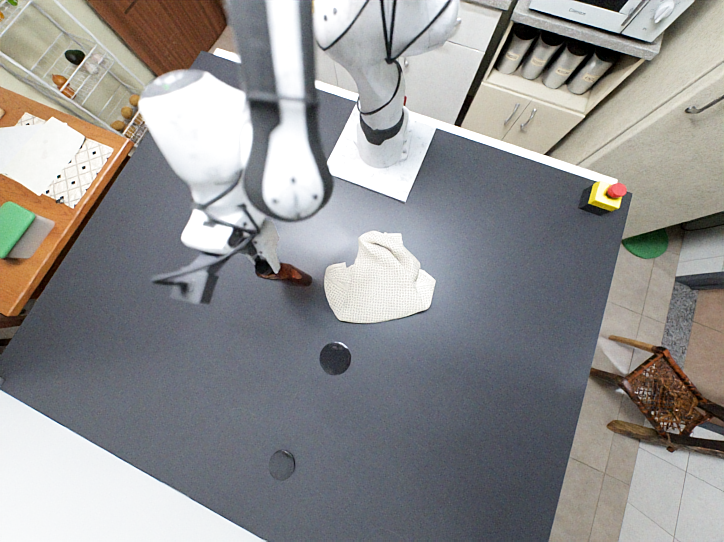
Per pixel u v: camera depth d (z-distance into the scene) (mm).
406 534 544
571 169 705
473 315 632
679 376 1131
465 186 703
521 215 680
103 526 460
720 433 1033
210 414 607
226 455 588
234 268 678
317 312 647
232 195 299
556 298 633
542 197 688
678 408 1115
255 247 390
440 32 382
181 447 594
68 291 681
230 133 260
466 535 540
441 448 575
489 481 559
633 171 963
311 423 595
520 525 540
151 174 745
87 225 719
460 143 730
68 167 844
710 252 1324
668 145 825
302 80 184
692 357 1352
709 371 1336
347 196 709
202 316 655
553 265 650
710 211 984
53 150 858
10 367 646
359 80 456
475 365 608
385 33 368
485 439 576
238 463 583
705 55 688
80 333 657
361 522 552
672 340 1373
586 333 614
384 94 484
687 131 766
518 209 684
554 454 565
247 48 161
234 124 259
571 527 1220
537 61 1053
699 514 997
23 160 854
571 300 631
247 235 369
